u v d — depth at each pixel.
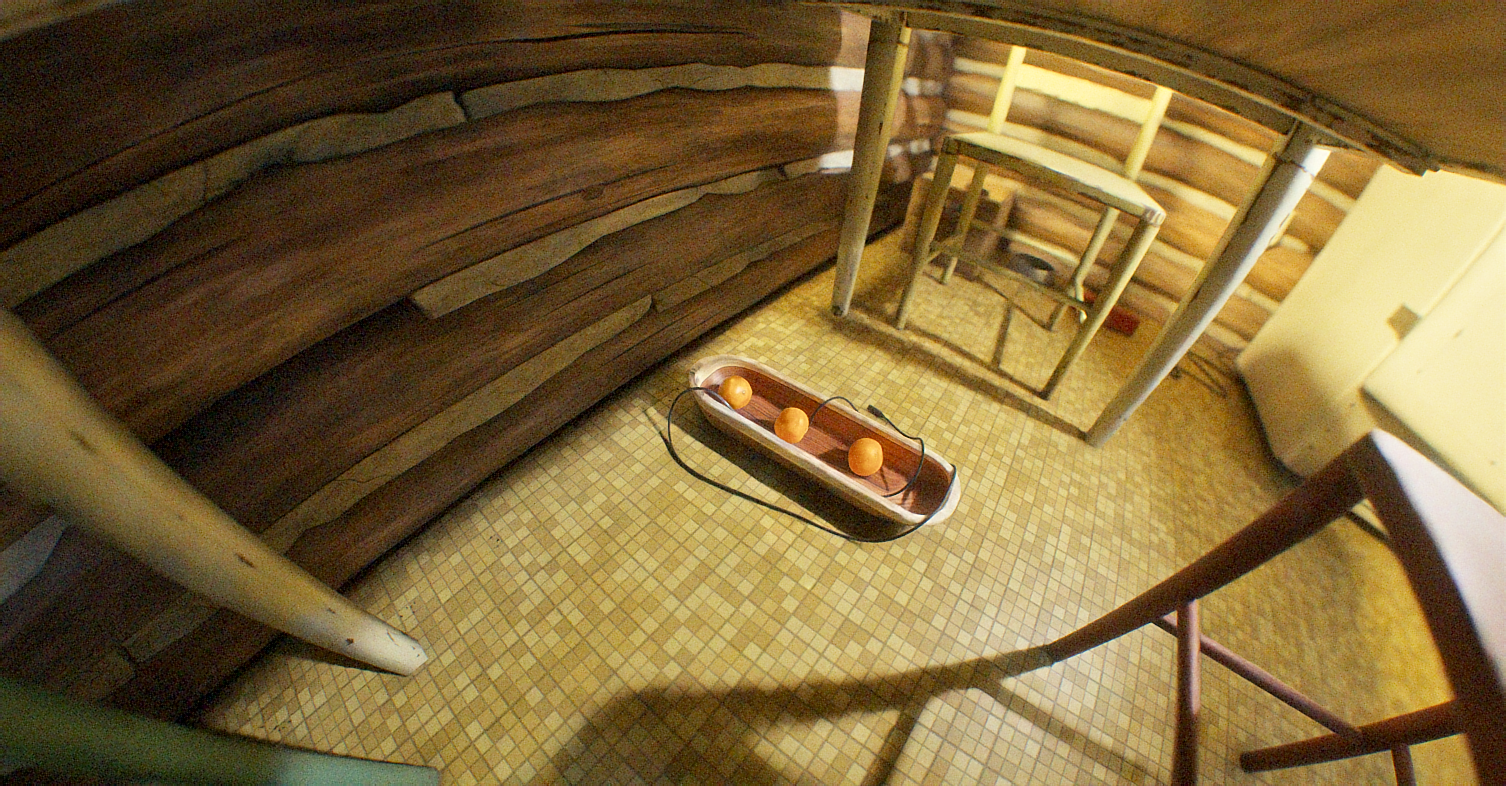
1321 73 0.129
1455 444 0.317
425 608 0.458
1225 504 0.640
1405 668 0.347
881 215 1.305
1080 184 0.559
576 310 0.571
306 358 0.334
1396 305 0.436
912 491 0.629
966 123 1.281
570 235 0.522
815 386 0.813
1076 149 1.100
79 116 0.095
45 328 0.118
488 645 0.439
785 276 1.003
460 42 0.282
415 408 0.433
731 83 0.580
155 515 0.146
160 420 0.211
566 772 0.355
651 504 0.607
